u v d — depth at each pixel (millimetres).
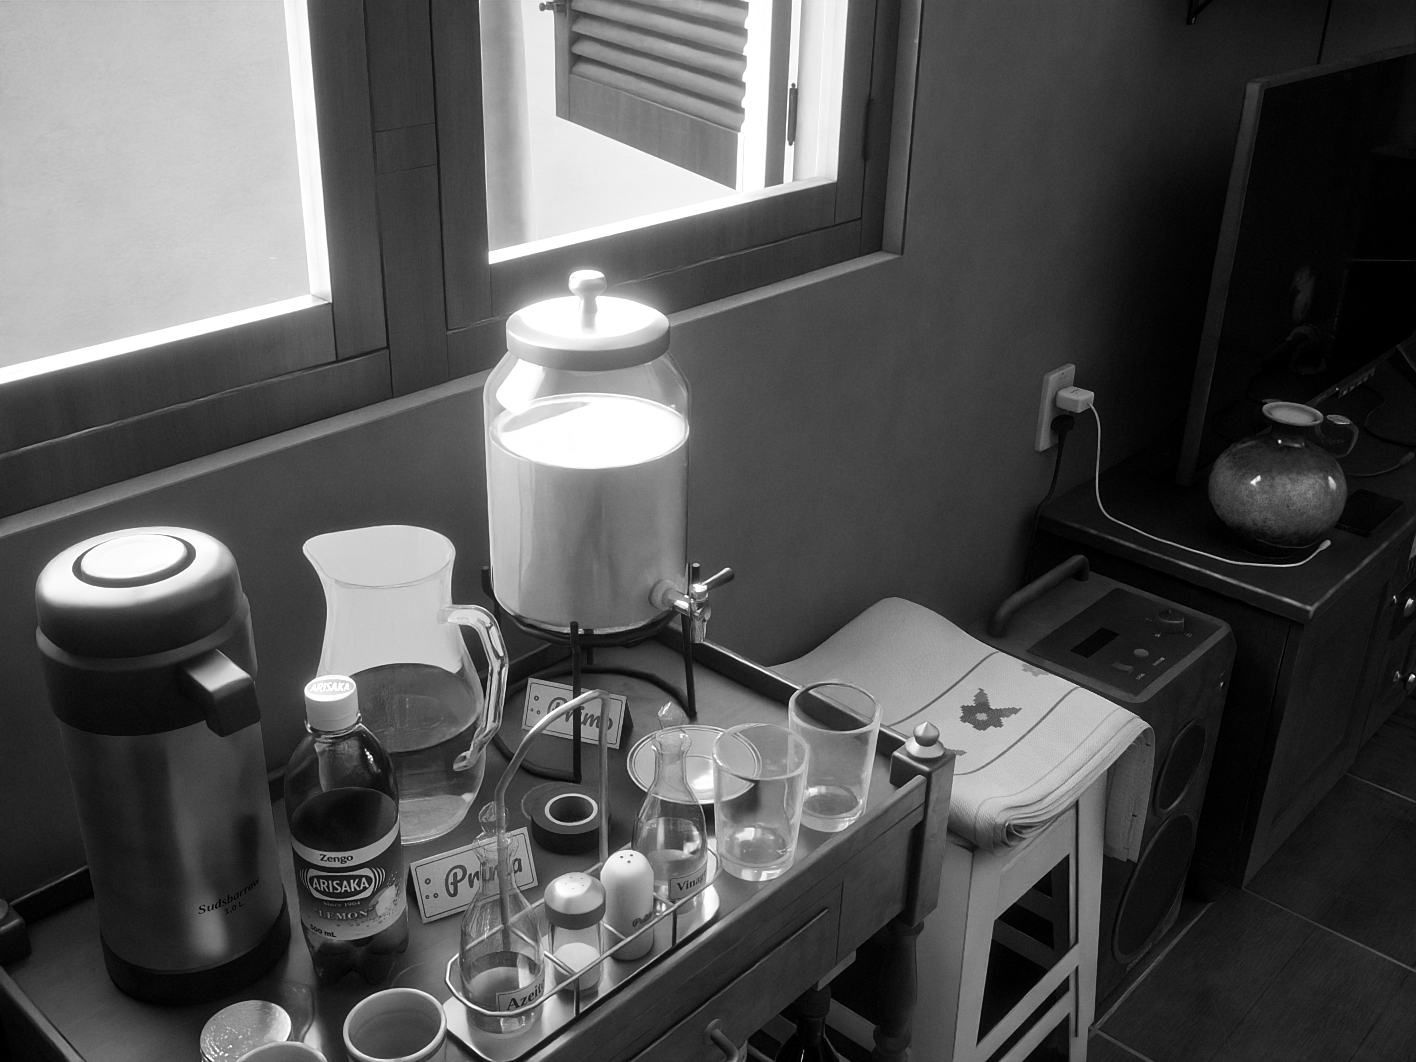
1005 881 1568
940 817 1209
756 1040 1925
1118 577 2075
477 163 1229
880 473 1813
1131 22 1927
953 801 1454
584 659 1366
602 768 1001
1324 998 2016
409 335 1233
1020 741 1597
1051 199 1916
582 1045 918
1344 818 2392
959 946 1515
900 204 1677
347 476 1194
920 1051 1589
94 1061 910
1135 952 1995
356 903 939
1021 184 1846
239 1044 906
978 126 1730
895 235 1696
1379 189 2274
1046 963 1871
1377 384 2653
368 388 1219
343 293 1170
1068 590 1994
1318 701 2091
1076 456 2222
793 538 1713
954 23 1627
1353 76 2039
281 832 1123
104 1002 956
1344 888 2231
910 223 1688
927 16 1585
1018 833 1460
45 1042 898
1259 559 1994
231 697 835
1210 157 2246
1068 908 1726
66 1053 884
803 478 1689
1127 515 2111
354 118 1126
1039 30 1764
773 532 1679
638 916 981
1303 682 1990
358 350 1199
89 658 839
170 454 1099
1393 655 2395
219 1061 893
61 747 1074
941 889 1512
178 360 1079
